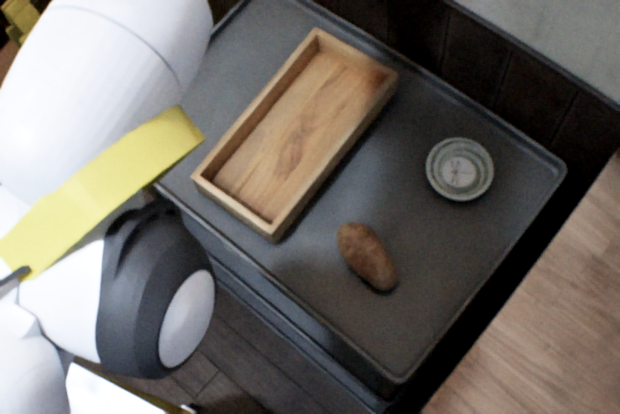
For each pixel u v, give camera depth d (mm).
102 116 396
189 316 433
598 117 826
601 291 788
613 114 788
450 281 903
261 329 1755
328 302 938
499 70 918
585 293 793
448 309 894
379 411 1404
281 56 1060
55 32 400
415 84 992
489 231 907
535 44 812
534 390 780
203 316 446
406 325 903
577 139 901
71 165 395
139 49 401
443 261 912
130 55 399
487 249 901
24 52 411
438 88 978
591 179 949
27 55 406
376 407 1384
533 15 771
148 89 410
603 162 893
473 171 926
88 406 980
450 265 909
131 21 400
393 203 952
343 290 937
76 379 996
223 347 1767
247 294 1604
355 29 1020
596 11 682
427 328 894
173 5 413
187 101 1079
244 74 1068
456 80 1026
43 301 442
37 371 433
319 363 1519
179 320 428
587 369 769
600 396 757
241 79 1066
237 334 1767
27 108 391
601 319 780
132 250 416
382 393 1131
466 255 906
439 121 967
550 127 930
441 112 970
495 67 920
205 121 1062
